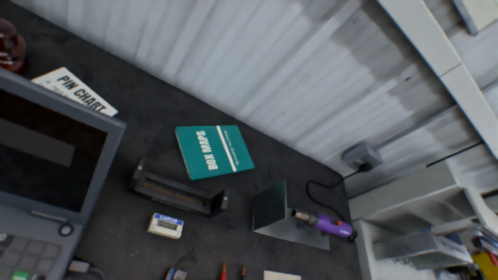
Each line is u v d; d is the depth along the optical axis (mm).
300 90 683
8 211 301
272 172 737
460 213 841
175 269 414
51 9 519
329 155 940
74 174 286
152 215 449
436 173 733
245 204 609
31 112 229
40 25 495
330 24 511
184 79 679
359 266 763
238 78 661
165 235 442
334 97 696
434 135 803
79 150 266
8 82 207
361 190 1137
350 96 697
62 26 553
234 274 491
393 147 881
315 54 595
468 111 630
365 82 653
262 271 536
